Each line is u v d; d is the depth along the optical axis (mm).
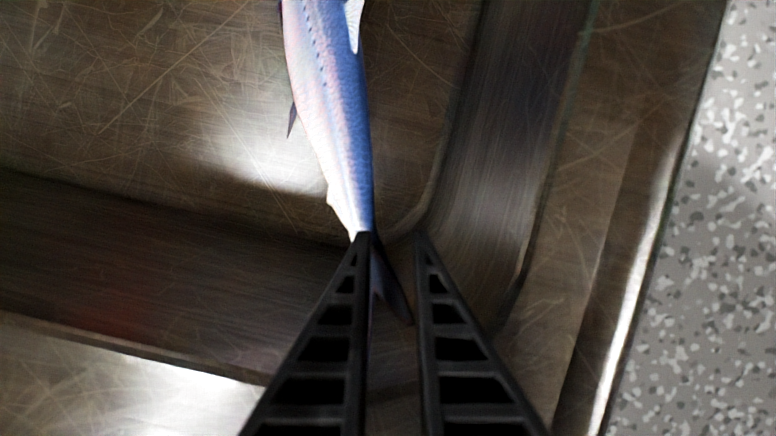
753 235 166
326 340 134
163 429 169
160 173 333
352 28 227
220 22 324
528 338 167
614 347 166
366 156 202
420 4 323
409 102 329
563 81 164
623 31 157
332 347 136
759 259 167
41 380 168
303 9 255
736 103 162
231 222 332
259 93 328
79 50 325
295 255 299
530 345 167
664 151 159
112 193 330
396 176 334
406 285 256
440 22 324
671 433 173
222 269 251
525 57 210
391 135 331
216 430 170
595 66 158
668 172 160
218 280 237
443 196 310
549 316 166
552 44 181
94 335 169
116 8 323
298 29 253
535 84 190
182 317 195
